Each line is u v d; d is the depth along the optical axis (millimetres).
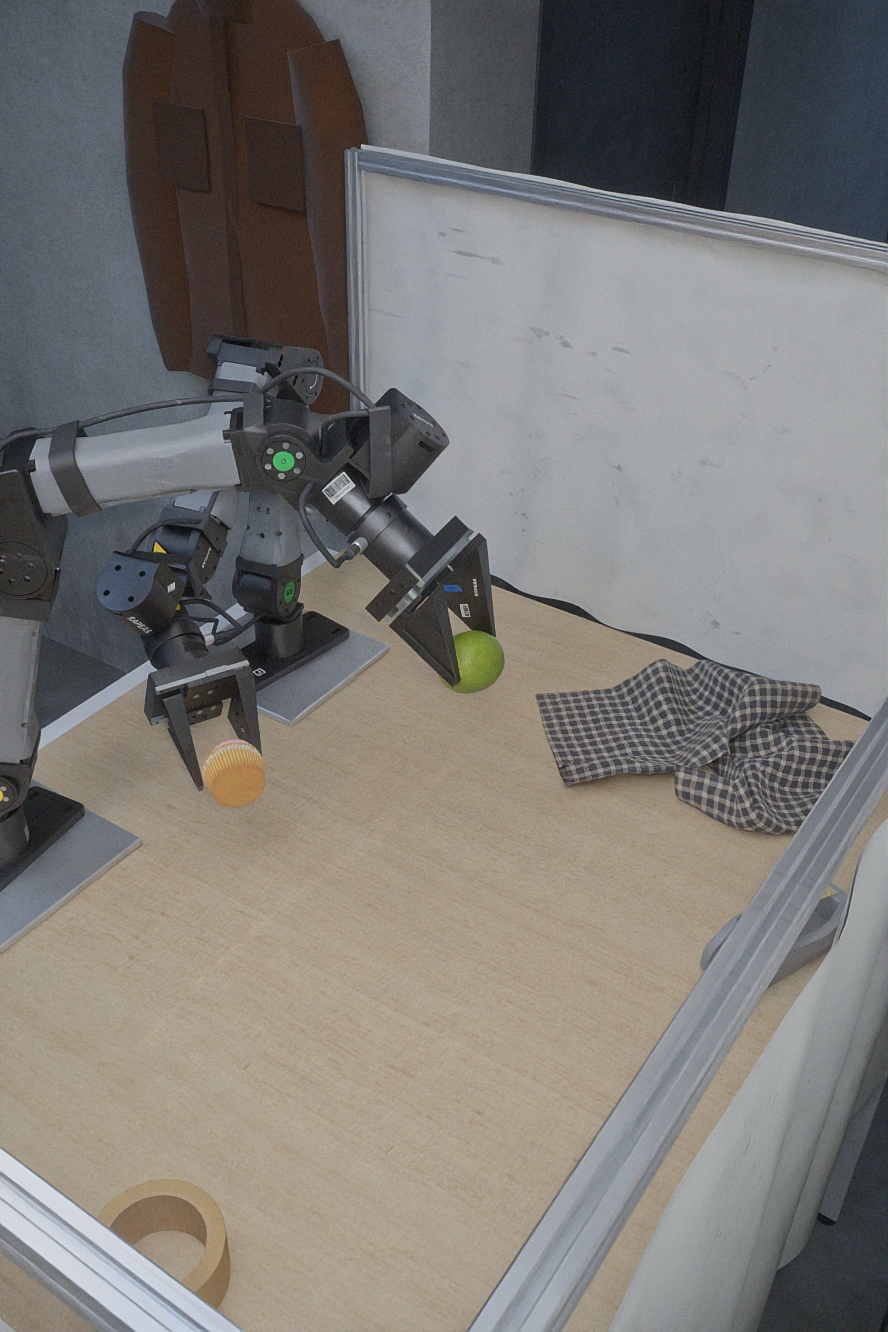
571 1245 401
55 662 3194
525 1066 1130
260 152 2028
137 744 1495
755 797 1385
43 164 2477
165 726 1525
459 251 1591
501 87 2116
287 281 2150
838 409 1399
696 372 1485
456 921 1272
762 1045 1153
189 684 1256
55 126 2412
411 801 1420
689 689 1591
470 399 1688
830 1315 1861
